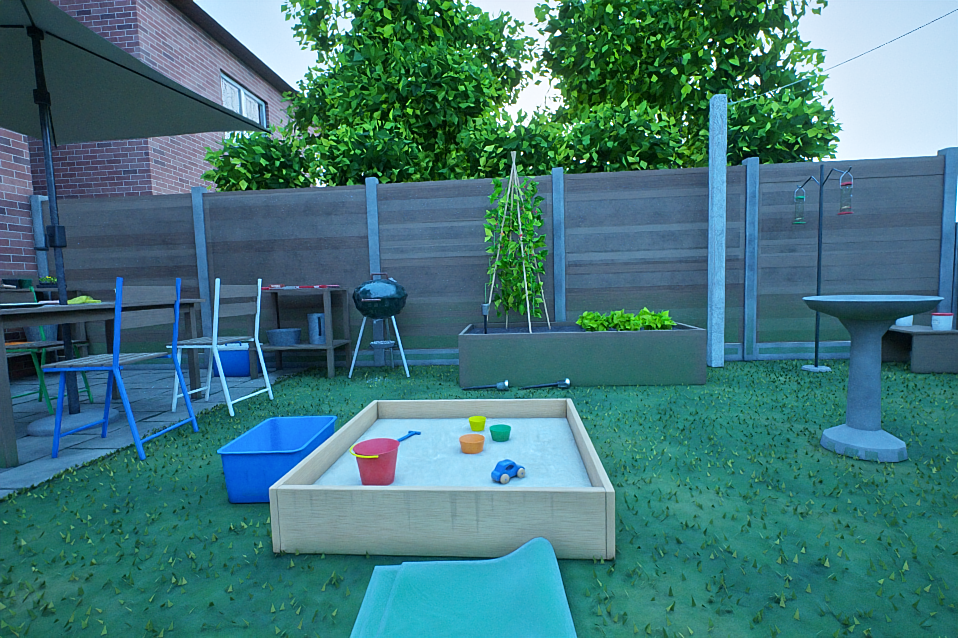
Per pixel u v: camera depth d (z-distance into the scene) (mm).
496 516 1280
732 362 4089
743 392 3034
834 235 3983
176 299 2464
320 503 1322
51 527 1545
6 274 4342
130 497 1754
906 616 1029
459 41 6254
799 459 1915
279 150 4870
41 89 2573
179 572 1274
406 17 5702
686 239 4089
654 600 1096
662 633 1002
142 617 1102
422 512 1298
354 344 4430
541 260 4215
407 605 1103
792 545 1311
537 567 1131
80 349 4559
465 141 4679
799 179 3969
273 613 1102
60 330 4677
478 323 4309
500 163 4477
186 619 1091
